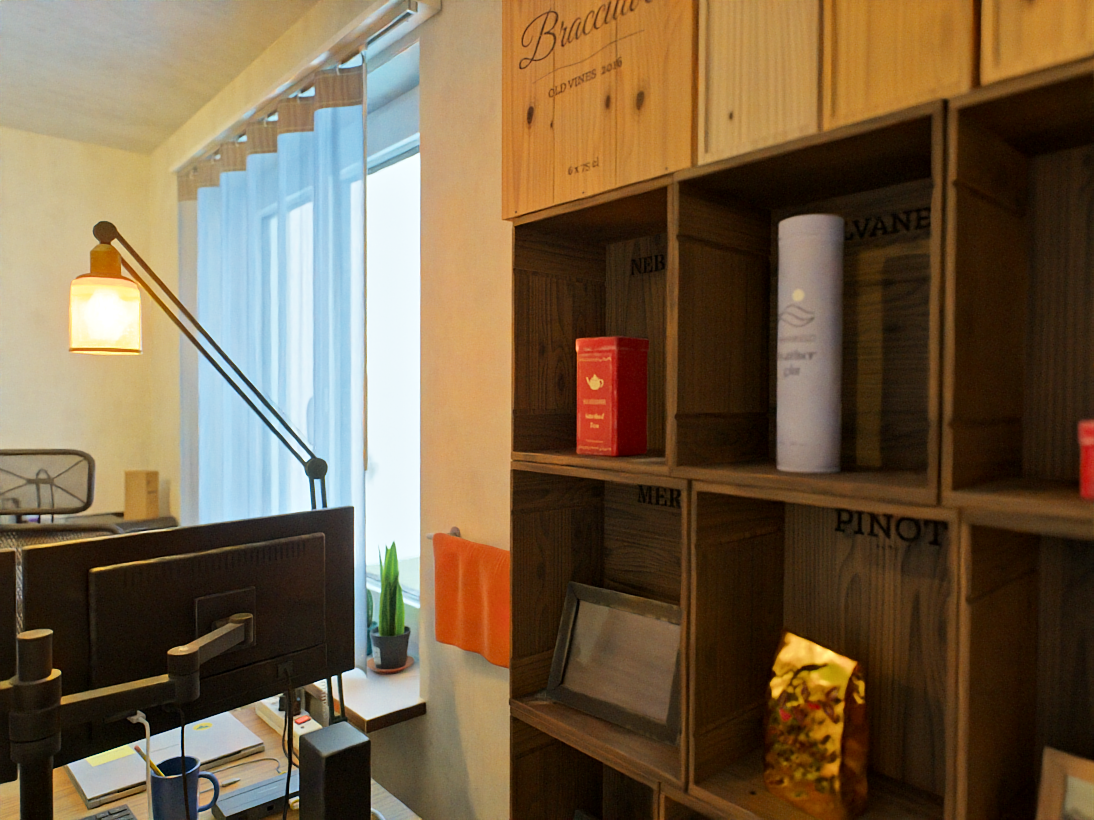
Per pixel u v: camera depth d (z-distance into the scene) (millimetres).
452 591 1364
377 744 1708
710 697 805
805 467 735
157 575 1138
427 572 1541
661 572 1045
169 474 2952
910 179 776
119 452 3065
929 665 776
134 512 2855
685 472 783
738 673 840
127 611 1106
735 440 867
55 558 1049
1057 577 690
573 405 1078
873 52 640
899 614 799
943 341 601
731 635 829
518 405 1009
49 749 913
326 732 1236
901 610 797
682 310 796
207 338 1292
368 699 1554
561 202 923
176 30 2043
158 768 1267
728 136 749
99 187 2999
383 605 1706
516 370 1006
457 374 1452
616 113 853
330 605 1394
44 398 2889
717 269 837
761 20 719
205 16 1967
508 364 1332
